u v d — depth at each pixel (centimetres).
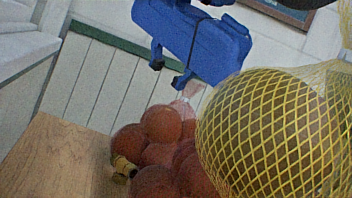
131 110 185.2
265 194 30.9
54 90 179.5
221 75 63.1
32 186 64.4
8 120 111.7
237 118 30.5
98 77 181.3
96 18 178.8
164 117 88.4
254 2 184.8
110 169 86.6
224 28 63.6
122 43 179.6
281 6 187.7
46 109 180.2
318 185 31.8
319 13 191.8
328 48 194.7
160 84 185.3
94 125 183.9
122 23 180.6
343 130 37.0
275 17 187.0
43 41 87.2
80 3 177.1
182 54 67.0
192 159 61.8
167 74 185.1
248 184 30.1
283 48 191.8
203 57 64.7
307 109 29.3
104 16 179.2
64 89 180.0
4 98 92.1
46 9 108.4
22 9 93.3
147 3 70.3
